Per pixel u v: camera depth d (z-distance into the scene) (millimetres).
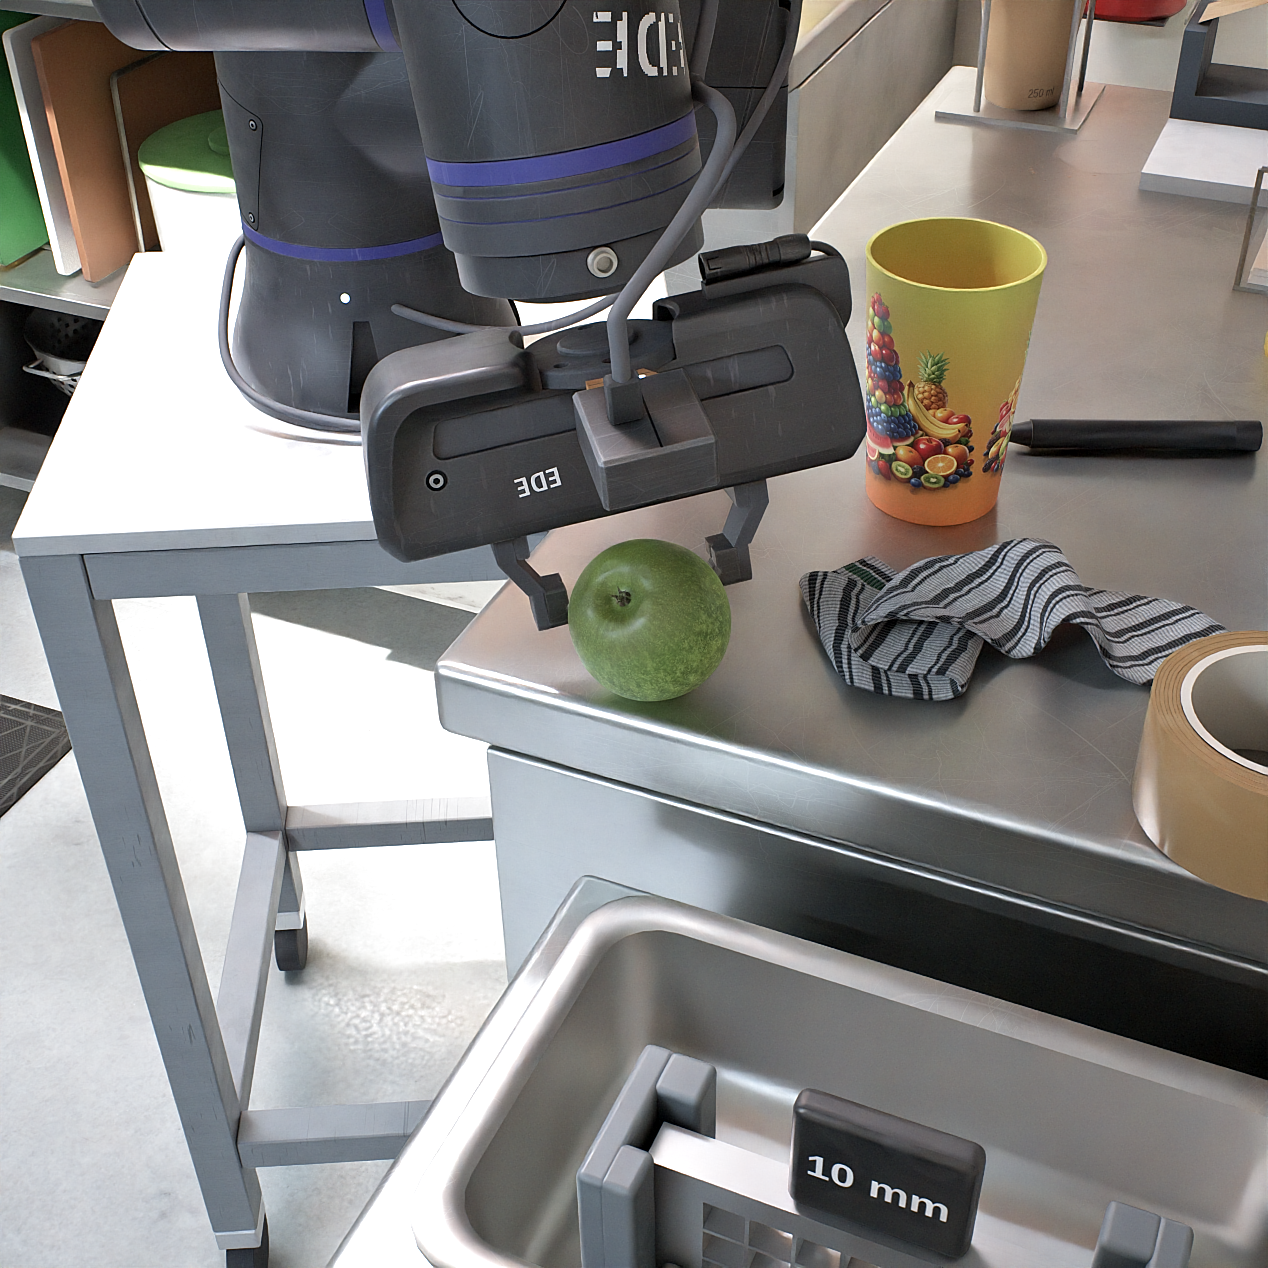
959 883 660
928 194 1122
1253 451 845
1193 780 586
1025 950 665
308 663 2191
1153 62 1892
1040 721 677
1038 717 679
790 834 684
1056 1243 551
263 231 1037
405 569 1018
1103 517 798
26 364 2206
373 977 1753
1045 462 840
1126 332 954
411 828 1647
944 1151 330
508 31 548
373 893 1852
